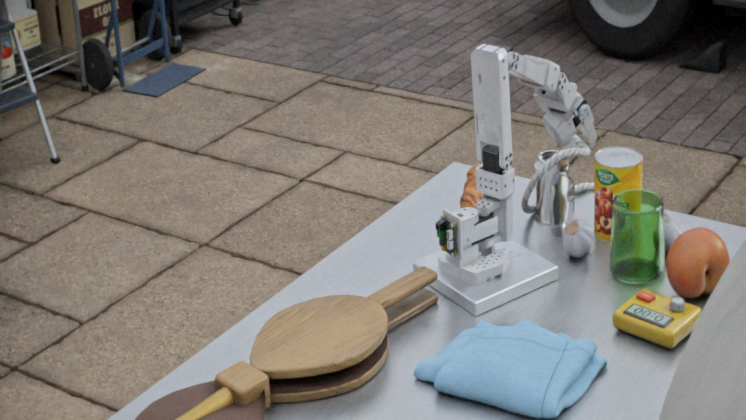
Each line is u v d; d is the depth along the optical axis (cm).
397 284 188.5
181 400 168.5
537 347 173.0
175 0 660.9
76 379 405.2
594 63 625.1
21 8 620.2
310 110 592.2
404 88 611.1
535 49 646.7
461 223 190.4
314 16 713.1
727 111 564.8
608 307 189.0
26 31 624.6
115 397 395.3
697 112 564.9
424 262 199.5
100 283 458.9
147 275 462.1
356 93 607.6
